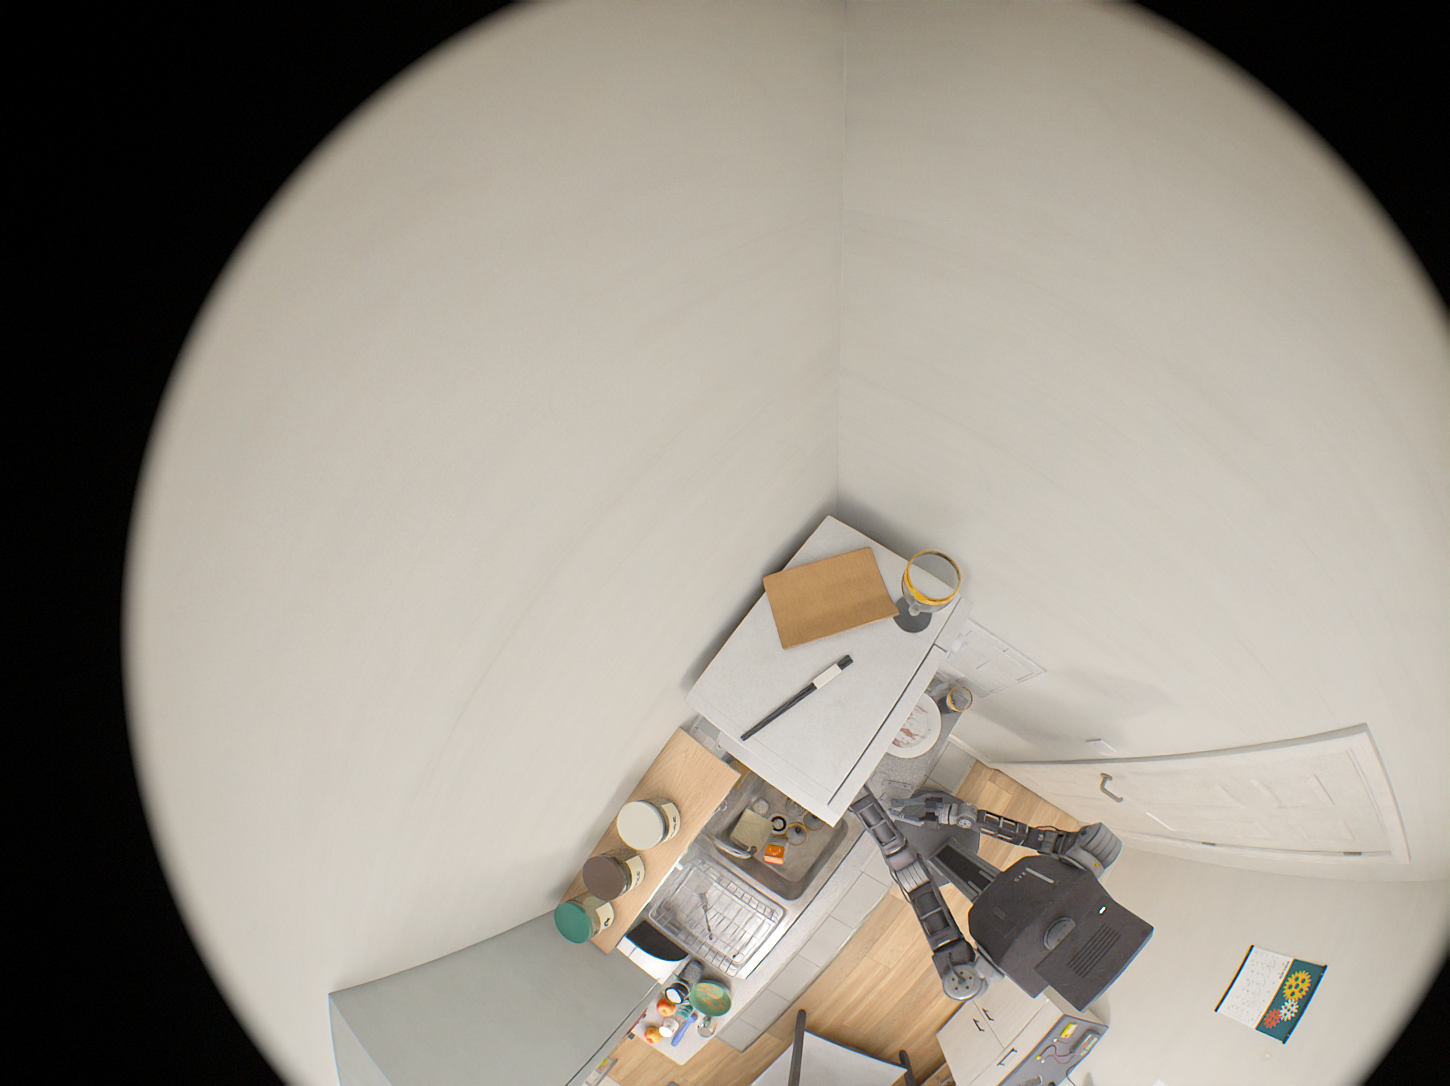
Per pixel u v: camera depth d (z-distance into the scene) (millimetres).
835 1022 1674
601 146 89
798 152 184
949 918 768
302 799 104
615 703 536
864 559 726
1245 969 548
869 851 1240
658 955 998
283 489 62
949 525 705
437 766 260
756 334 345
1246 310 127
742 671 677
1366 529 135
